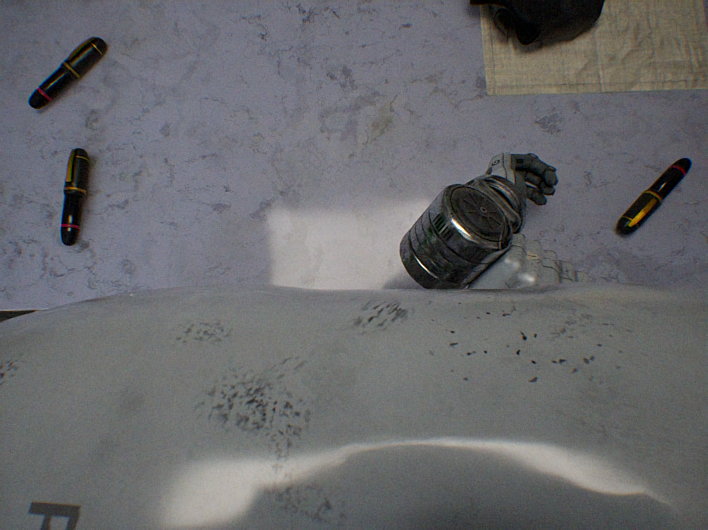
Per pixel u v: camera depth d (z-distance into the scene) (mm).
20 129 634
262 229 607
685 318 121
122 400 103
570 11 620
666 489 90
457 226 365
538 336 115
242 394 103
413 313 125
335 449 95
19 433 101
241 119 632
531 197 550
